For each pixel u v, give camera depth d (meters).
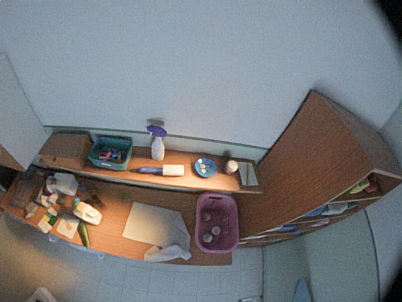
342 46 0.181
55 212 1.046
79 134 0.837
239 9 0.268
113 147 0.827
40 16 0.312
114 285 1.333
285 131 0.559
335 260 0.461
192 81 0.504
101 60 0.476
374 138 0.216
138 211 1.090
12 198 1.061
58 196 1.141
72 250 1.563
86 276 1.370
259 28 0.294
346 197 0.284
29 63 0.472
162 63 0.467
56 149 0.700
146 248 0.919
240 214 0.907
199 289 1.297
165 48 0.422
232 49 0.377
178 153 0.814
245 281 1.282
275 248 1.286
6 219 1.674
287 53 0.319
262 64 0.384
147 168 0.708
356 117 0.309
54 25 0.352
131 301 1.216
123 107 0.647
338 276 0.357
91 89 0.584
